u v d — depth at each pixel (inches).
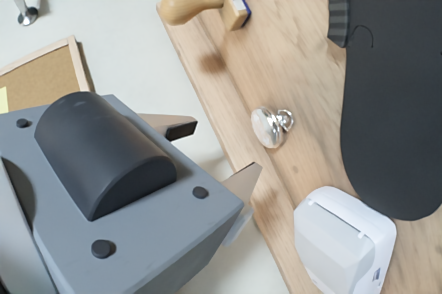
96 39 11.88
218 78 12.02
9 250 2.09
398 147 4.92
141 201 3.47
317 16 5.85
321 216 7.06
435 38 3.19
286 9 6.76
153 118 6.85
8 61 10.53
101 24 12.13
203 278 10.51
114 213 3.12
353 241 5.87
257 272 11.06
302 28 6.56
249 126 11.80
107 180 2.84
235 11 8.13
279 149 10.62
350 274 5.81
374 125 5.40
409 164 4.75
